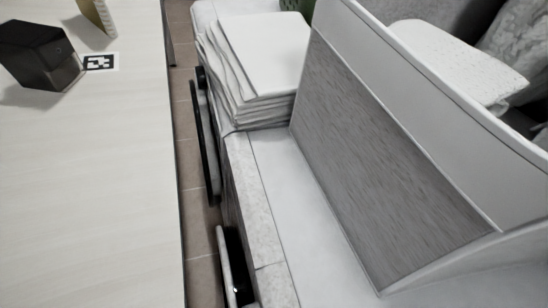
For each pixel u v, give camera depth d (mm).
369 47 316
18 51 618
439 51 339
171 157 600
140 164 585
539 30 407
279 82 579
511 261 403
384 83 306
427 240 301
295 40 683
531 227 214
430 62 336
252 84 574
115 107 685
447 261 286
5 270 460
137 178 564
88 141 616
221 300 1127
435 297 429
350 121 385
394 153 318
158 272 457
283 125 639
